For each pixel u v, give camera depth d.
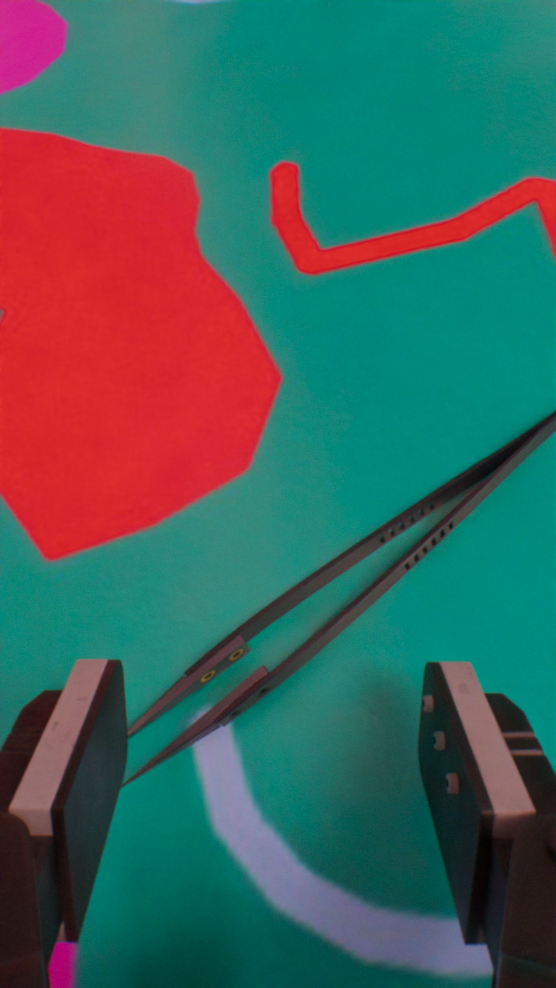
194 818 0.139
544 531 0.155
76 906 0.097
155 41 0.270
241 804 0.139
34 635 0.163
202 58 0.260
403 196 0.209
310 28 0.257
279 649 0.152
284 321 0.194
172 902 0.133
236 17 0.269
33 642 0.162
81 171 0.240
